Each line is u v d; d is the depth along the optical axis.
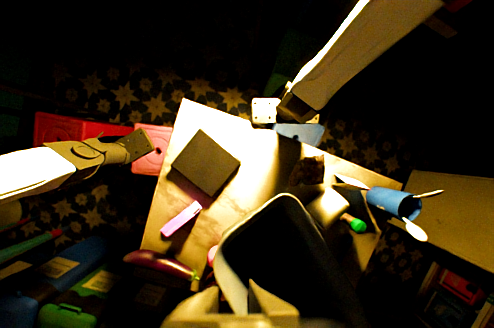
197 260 0.374
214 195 0.360
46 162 0.168
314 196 0.382
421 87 1.162
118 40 0.939
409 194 0.300
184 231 0.363
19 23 0.750
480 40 1.168
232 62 1.020
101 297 0.691
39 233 1.020
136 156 0.325
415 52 1.126
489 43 1.179
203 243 0.370
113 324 0.607
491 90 1.156
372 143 1.173
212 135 0.345
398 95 1.151
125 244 1.086
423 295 1.283
